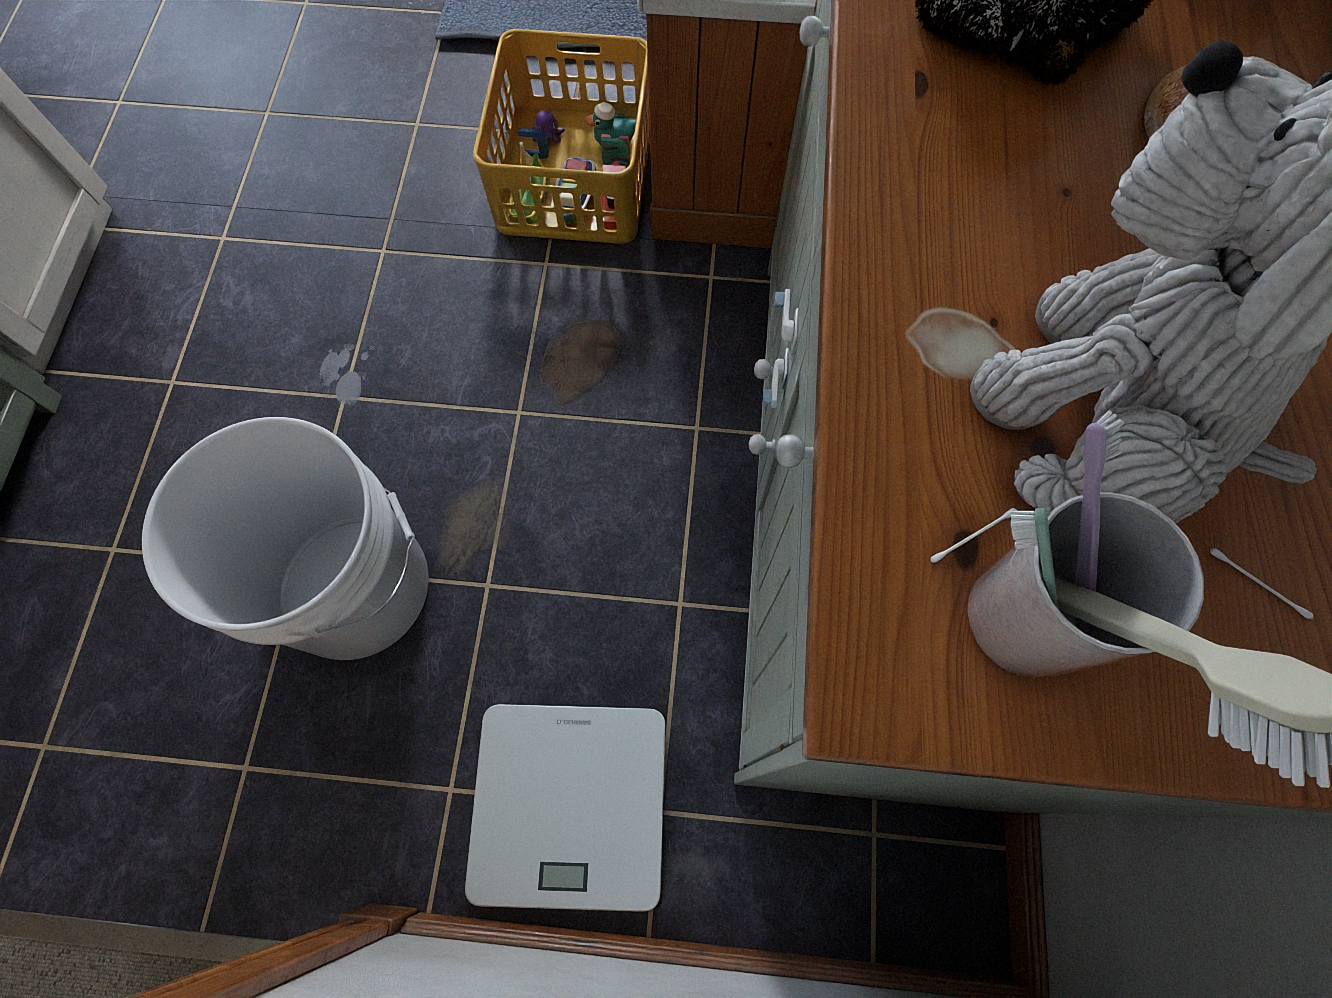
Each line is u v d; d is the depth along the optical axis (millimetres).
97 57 1891
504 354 1610
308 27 1922
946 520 576
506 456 1532
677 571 1452
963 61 728
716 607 1431
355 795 1323
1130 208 424
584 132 1803
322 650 1281
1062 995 1103
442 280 1671
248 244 1705
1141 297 482
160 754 1346
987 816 1307
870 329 631
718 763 1338
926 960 1236
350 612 1151
